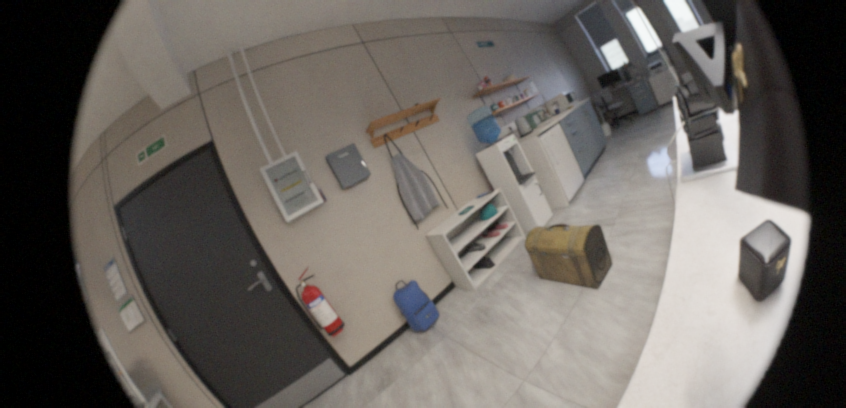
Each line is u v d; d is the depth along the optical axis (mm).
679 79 331
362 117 2011
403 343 1690
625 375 647
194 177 1244
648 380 147
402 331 1829
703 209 277
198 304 1109
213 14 995
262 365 1245
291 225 1578
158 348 802
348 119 1942
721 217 232
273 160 1580
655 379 142
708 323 142
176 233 1113
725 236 203
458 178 2421
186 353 945
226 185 1364
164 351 829
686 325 164
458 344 1403
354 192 1867
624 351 748
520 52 3603
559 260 1350
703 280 188
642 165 2163
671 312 193
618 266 1231
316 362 1452
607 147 3457
